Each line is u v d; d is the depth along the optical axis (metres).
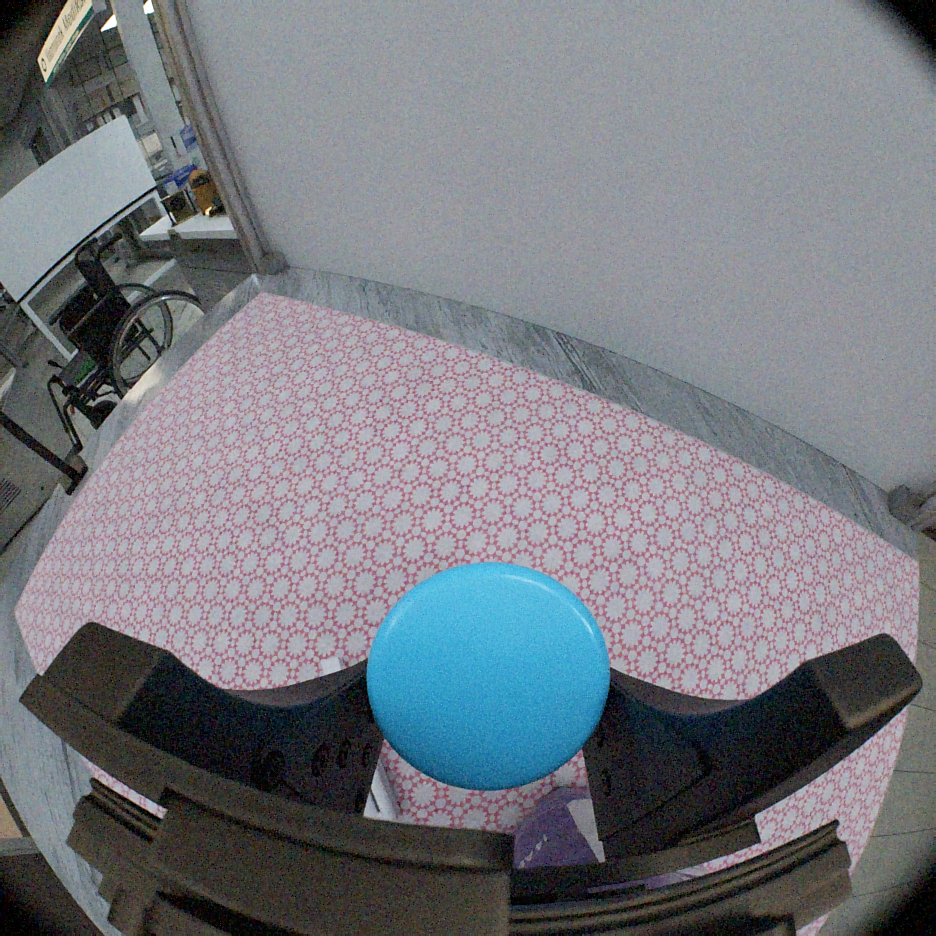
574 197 0.334
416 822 0.232
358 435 0.435
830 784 0.180
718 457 0.390
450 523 0.374
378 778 0.236
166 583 0.350
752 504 0.356
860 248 0.189
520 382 0.460
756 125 0.175
